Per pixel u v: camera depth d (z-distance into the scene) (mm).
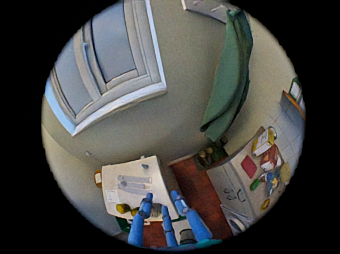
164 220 52
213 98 306
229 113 282
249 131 598
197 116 512
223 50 153
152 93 285
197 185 850
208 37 166
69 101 159
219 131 372
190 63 255
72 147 238
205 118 407
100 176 490
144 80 334
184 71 276
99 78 227
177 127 520
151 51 241
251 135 571
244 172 244
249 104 526
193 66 268
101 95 281
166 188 337
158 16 72
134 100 275
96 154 427
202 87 360
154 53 253
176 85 313
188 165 1118
